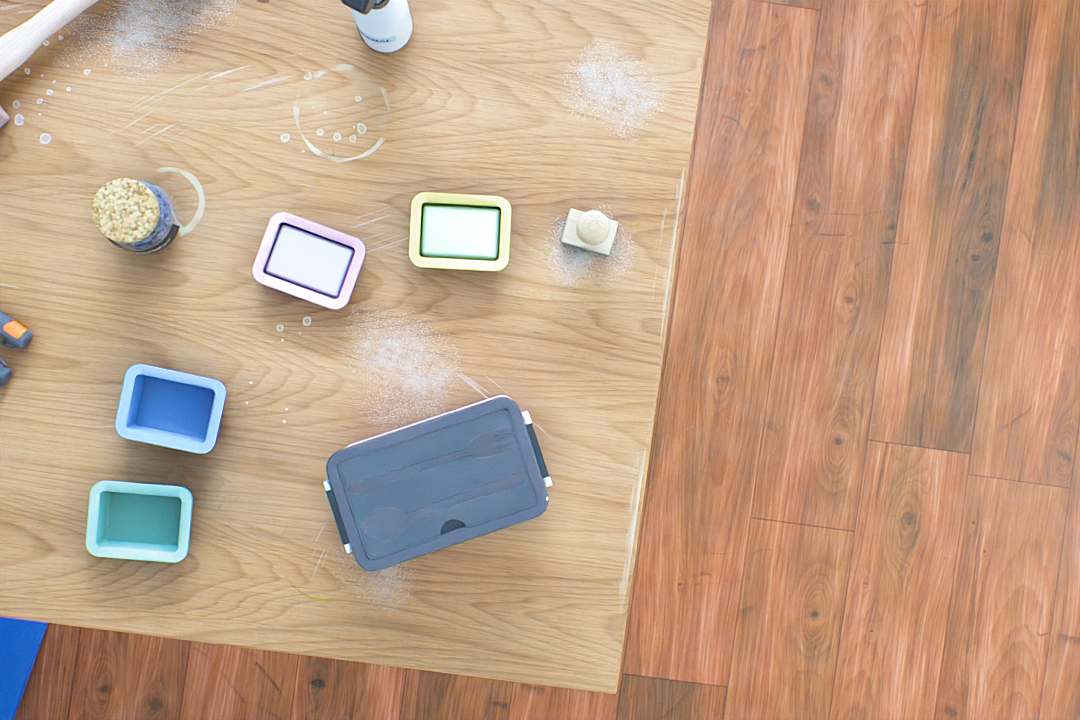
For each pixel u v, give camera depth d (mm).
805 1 2180
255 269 1213
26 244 1234
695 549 2173
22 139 1234
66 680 2122
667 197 1265
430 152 1253
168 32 1240
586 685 1262
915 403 2191
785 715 2181
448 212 1226
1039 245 2201
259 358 1245
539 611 1259
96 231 1238
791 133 2179
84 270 1237
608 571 1263
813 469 2183
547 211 1259
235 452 1245
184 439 1216
